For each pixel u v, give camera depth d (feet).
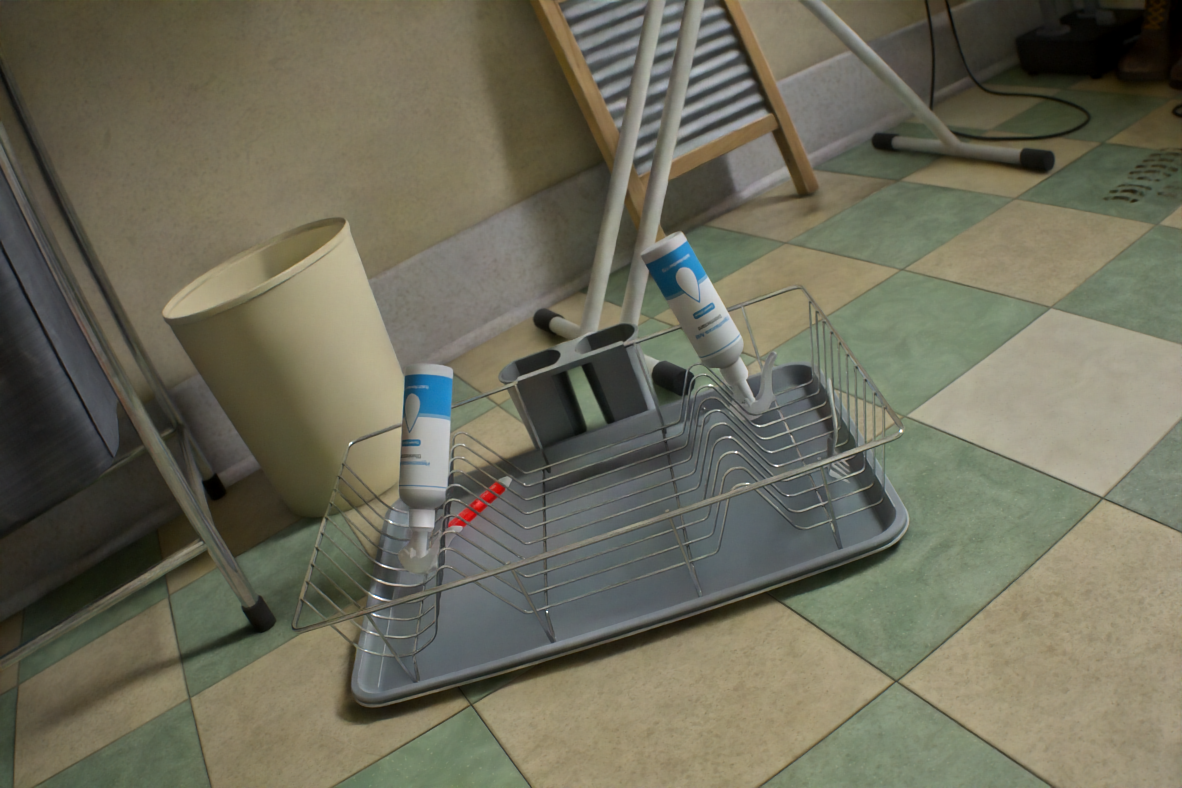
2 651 3.600
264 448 3.486
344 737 2.483
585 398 3.715
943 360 3.042
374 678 2.630
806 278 3.948
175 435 3.994
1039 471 2.405
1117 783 1.545
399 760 2.339
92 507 3.985
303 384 3.333
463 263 4.480
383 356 3.572
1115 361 2.669
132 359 3.965
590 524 2.830
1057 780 1.615
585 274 4.744
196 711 2.799
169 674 3.034
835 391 3.123
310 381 3.339
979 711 1.842
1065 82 5.083
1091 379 2.644
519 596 2.768
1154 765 1.536
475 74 4.311
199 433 4.132
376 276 4.356
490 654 2.584
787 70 5.037
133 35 3.594
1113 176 3.771
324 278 3.287
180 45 3.698
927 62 5.390
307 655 2.875
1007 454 2.516
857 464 2.690
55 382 2.703
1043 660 1.880
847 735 1.931
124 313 3.756
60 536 3.945
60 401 2.720
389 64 4.125
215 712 2.764
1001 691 1.861
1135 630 1.831
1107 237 3.334
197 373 4.115
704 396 3.288
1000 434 2.602
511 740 2.278
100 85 3.592
